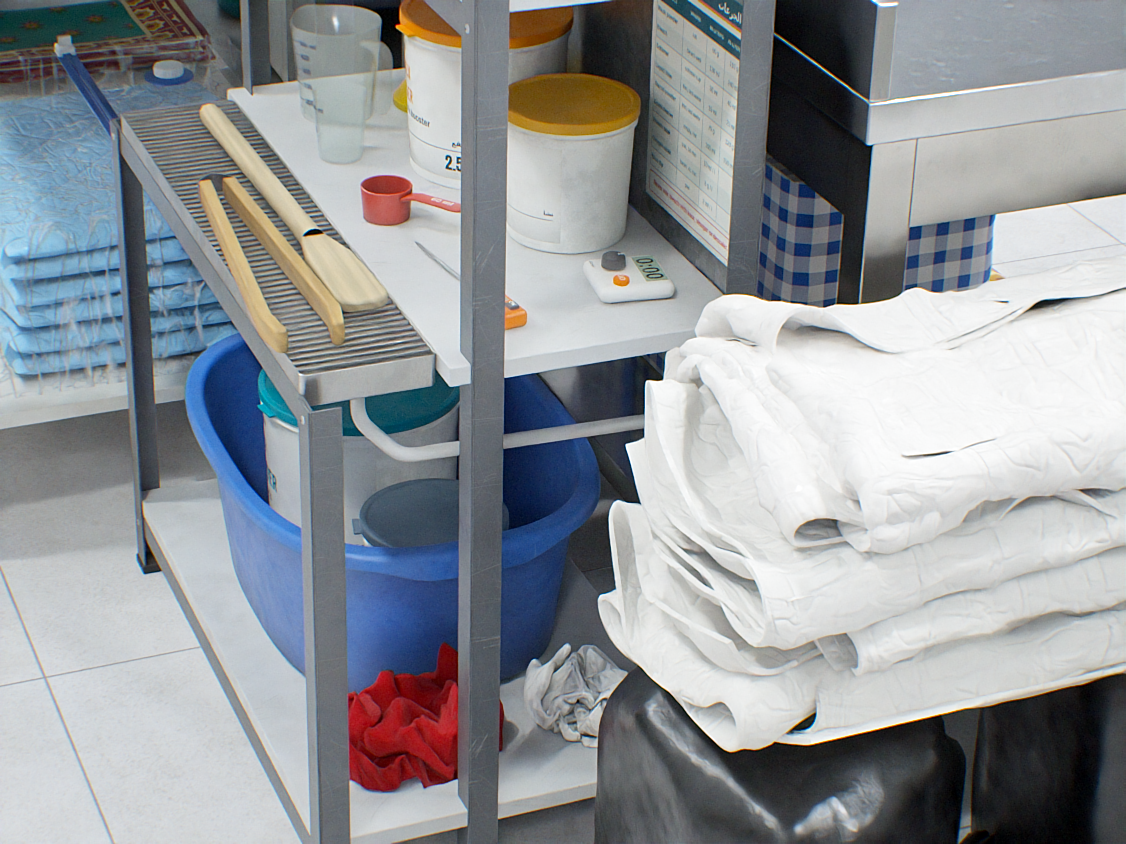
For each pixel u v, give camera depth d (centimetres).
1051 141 236.2
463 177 227.1
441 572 259.7
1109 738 230.0
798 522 198.3
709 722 214.3
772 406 209.8
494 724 253.6
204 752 282.2
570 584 295.6
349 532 287.0
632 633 226.2
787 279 285.7
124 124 284.0
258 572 278.3
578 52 272.9
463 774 256.9
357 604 265.2
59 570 314.3
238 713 278.5
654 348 240.8
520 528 263.7
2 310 320.2
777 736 207.8
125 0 431.4
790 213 282.2
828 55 230.3
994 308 224.1
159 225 314.2
